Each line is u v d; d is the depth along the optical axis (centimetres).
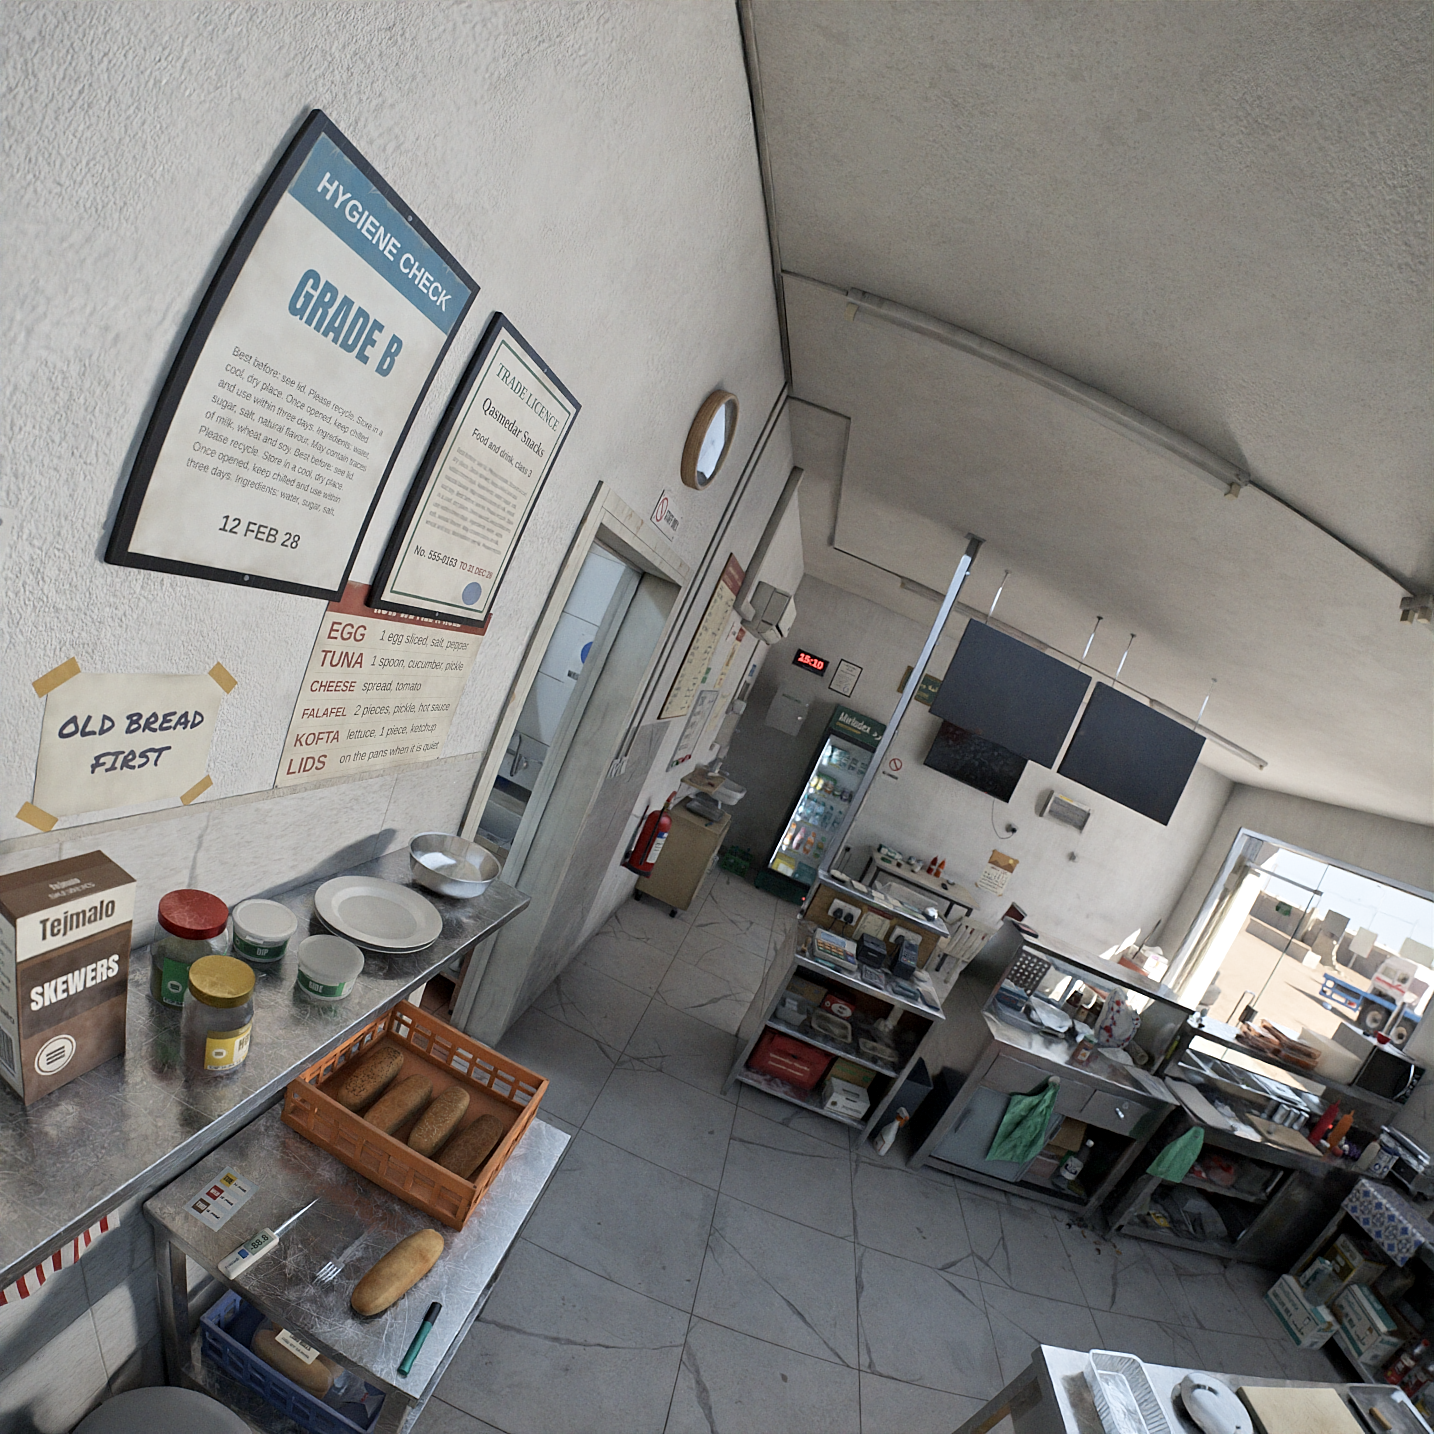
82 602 40.6
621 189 81.5
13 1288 37.5
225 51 26.7
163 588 48.4
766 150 109.8
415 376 65.7
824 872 329.9
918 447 238.2
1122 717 331.0
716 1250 191.1
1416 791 284.7
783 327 187.1
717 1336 155.8
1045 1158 278.1
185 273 35.7
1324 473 121.8
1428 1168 211.8
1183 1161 240.8
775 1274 188.3
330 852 93.3
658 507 167.9
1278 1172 251.8
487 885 108.3
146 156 27.2
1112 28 54.8
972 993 310.1
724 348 156.0
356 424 61.2
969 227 111.7
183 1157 41.9
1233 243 80.3
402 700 96.8
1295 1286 211.8
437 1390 108.9
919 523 330.0
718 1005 366.2
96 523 39.1
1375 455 104.5
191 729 58.0
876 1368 158.0
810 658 634.2
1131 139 72.0
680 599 230.2
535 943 245.3
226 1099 48.7
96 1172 34.1
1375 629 170.1
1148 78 59.8
